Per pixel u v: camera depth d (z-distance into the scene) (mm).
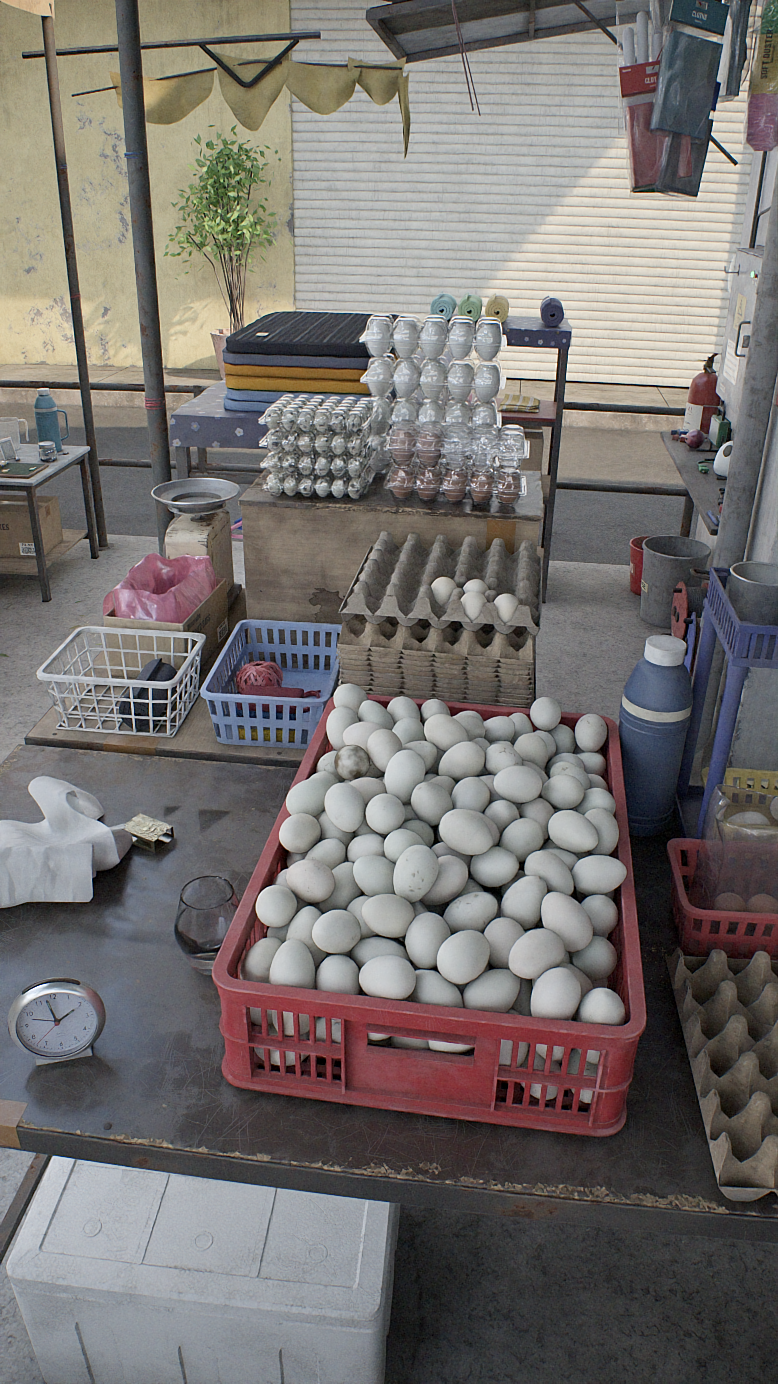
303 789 1168
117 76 4357
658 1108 990
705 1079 981
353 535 1746
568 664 3922
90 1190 1497
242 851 1360
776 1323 1638
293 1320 1351
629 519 5604
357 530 1741
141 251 2169
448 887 1045
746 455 2639
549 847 1147
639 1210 894
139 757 1571
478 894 1027
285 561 1785
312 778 1187
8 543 4460
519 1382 1553
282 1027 960
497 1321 1644
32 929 1209
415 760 1164
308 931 999
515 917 1021
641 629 4239
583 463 6677
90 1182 1510
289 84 4299
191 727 1658
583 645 4083
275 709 1562
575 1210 904
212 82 4318
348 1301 1351
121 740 1615
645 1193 903
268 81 4297
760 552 2676
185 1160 942
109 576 4673
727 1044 1026
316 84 4304
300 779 1253
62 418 7638
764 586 1198
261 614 1841
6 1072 1013
